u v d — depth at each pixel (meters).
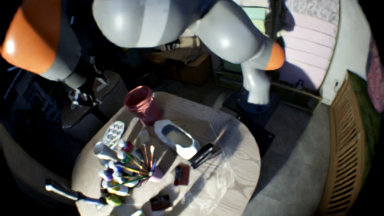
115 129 0.763
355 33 0.372
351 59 0.598
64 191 0.241
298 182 0.772
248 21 0.218
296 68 1.184
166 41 0.194
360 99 0.425
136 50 3.308
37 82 1.677
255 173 0.429
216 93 1.900
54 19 0.079
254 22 1.169
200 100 1.873
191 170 0.508
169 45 2.409
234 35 0.220
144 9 0.125
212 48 0.268
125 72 3.426
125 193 0.433
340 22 0.458
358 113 0.427
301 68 1.137
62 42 0.116
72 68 0.166
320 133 0.989
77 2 0.126
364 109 0.349
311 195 0.611
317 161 0.809
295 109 1.334
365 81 0.463
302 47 0.990
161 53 2.599
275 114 1.382
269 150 1.109
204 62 1.959
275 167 0.969
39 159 1.617
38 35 0.063
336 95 0.957
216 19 0.224
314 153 0.883
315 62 0.968
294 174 0.844
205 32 0.254
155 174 0.447
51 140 2.060
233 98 0.883
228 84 1.875
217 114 0.695
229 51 0.246
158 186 0.479
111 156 0.529
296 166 0.888
